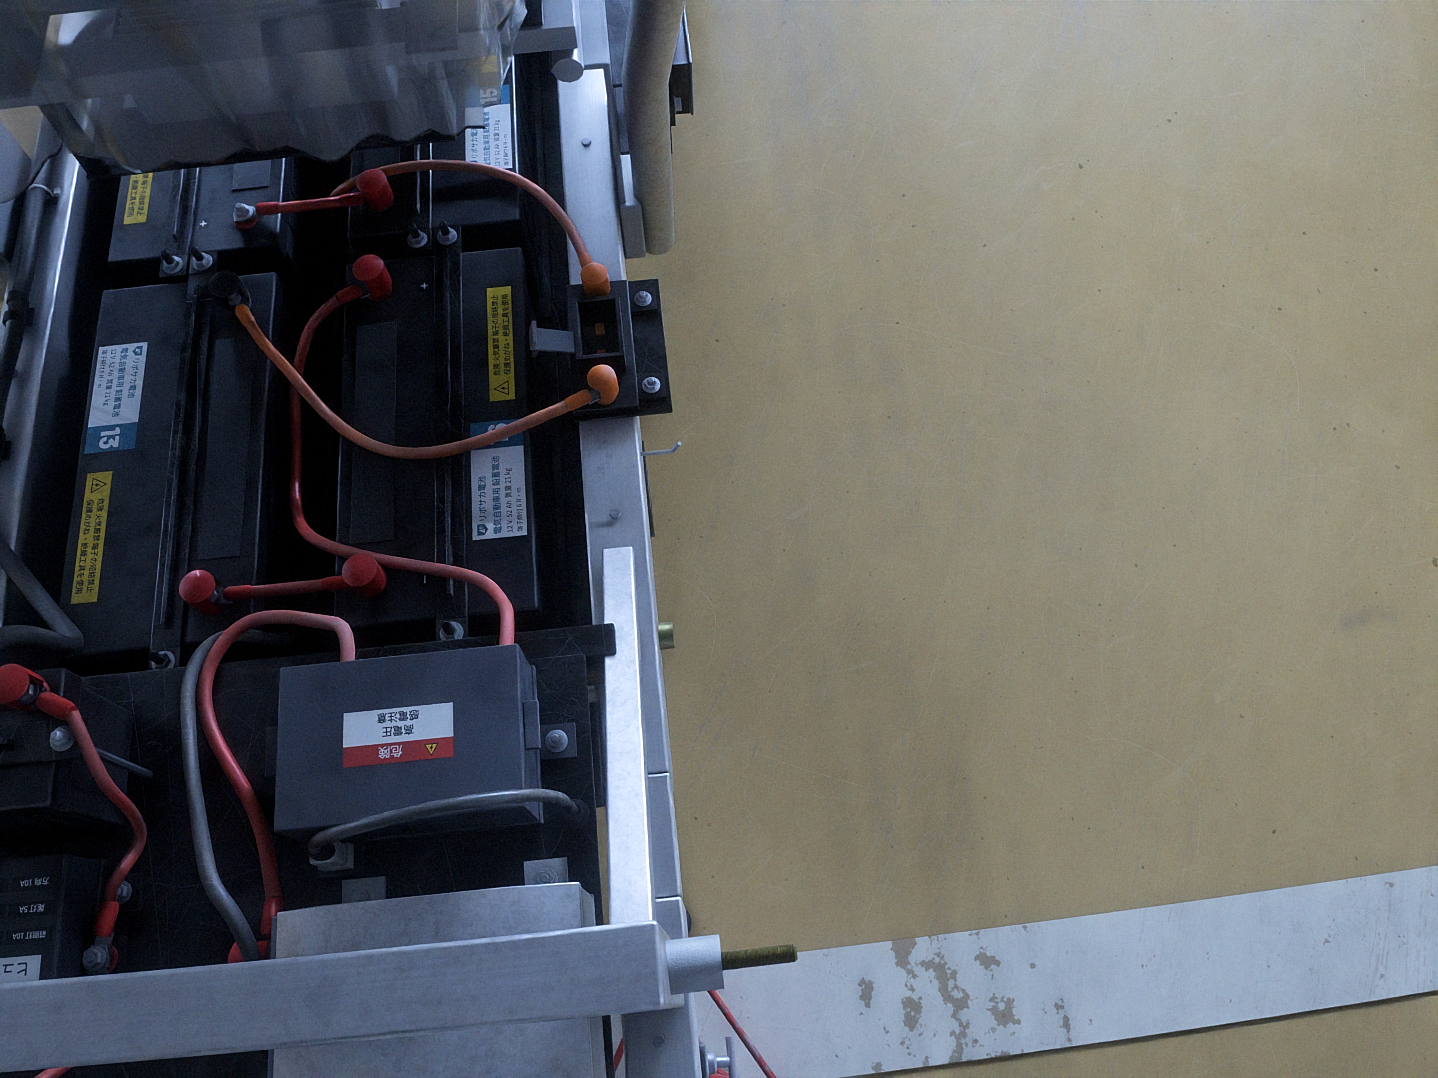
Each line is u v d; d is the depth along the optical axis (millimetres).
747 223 1487
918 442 1380
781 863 1210
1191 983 1167
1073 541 1337
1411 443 1384
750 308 1443
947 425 1388
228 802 735
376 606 875
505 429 905
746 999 1161
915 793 1236
